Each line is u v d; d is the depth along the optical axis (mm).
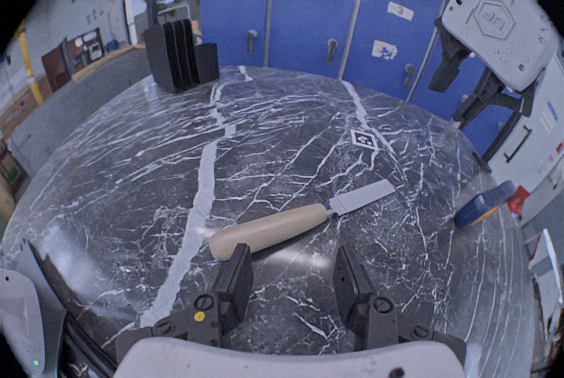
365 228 177
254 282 137
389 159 254
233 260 87
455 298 127
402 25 365
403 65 479
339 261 98
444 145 327
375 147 268
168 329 50
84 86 696
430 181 236
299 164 224
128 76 1109
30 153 373
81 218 140
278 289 135
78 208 146
